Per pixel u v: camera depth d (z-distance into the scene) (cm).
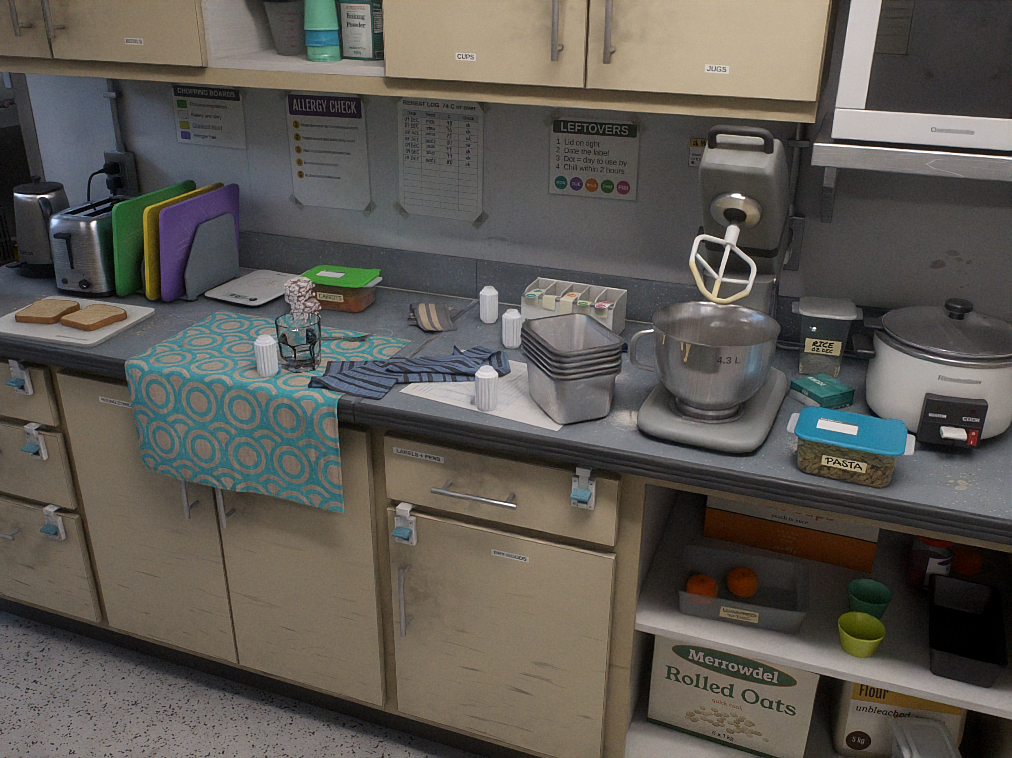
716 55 157.0
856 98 147.1
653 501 188.5
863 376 188.2
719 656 193.0
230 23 196.6
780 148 152.0
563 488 169.1
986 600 182.5
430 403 175.3
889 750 194.6
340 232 236.2
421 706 204.2
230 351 196.6
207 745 216.4
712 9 154.4
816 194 192.6
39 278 239.3
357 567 194.7
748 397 158.4
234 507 200.6
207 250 227.3
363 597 197.5
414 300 226.7
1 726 220.9
